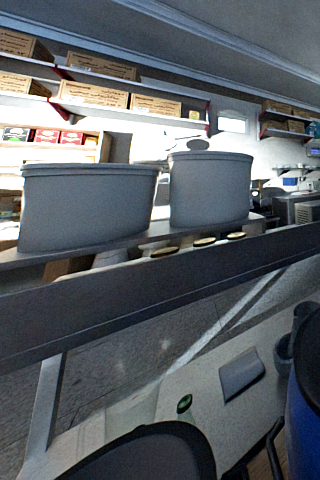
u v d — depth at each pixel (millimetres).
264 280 1555
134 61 1956
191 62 2176
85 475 224
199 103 2102
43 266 463
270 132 2577
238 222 551
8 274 370
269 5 1632
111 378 801
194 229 480
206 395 580
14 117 1422
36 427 470
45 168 372
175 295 421
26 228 359
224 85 2529
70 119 1570
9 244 1075
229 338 980
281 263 595
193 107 2236
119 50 1896
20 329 297
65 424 649
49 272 1139
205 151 536
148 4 1541
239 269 515
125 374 815
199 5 1600
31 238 356
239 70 2373
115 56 1867
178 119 1819
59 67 1397
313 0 1607
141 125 1892
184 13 1661
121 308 367
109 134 1731
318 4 1646
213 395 579
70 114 1567
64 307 327
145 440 252
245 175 631
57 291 326
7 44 1282
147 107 1700
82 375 821
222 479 262
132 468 228
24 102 1334
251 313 1163
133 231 456
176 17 1666
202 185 526
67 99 1400
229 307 1231
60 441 489
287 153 2972
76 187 387
